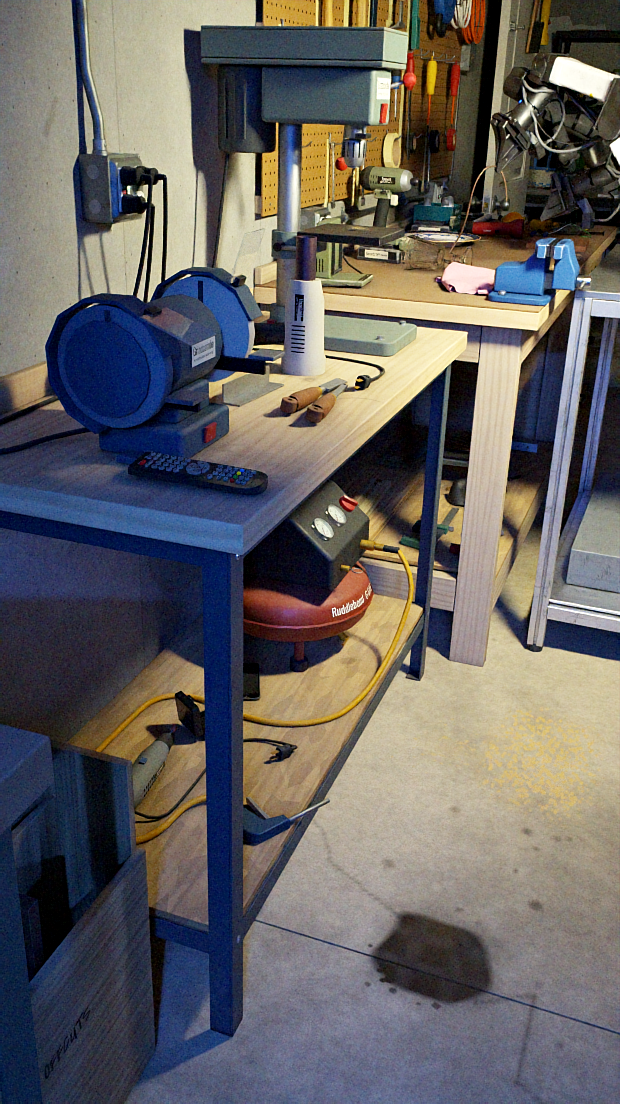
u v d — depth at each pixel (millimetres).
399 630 2087
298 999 1576
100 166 1583
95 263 1689
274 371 1779
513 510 2856
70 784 1307
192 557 1201
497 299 2186
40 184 1515
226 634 1223
